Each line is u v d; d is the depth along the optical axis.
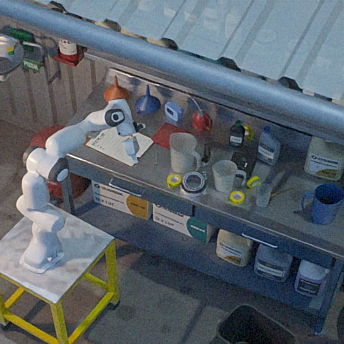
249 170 4.556
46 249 4.343
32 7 2.835
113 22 4.743
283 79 4.240
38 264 4.351
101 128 4.184
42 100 5.630
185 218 5.064
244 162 4.586
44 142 5.324
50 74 5.374
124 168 4.607
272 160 4.595
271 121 4.798
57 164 3.909
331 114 2.582
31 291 4.340
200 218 4.638
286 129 4.709
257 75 4.285
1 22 5.190
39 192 3.976
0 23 5.201
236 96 2.679
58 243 4.380
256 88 2.639
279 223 4.407
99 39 2.765
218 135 4.751
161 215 5.168
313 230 4.384
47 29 2.820
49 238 4.295
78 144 3.989
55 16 2.811
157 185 4.542
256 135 4.754
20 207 4.181
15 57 5.074
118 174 4.595
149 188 4.570
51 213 4.130
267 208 4.462
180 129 4.753
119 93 4.864
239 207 4.464
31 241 4.375
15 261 4.417
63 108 5.597
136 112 4.844
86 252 4.454
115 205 5.273
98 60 4.580
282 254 4.888
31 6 2.837
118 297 5.025
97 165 4.618
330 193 4.372
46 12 2.821
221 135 4.751
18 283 4.353
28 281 4.348
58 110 5.638
